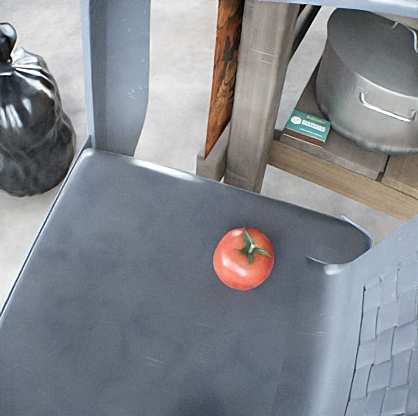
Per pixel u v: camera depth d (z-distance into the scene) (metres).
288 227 0.585
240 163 0.914
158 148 1.178
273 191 1.125
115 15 0.554
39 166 1.004
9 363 0.480
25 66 0.913
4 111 0.876
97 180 0.599
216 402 0.481
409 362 0.376
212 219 0.584
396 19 0.547
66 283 0.530
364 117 0.845
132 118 0.708
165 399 0.478
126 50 0.602
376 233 1.077
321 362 0.494
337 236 0.580
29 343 0.493
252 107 0.799
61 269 0.538
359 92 0.811
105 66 0.614
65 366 0.484
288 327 0.524
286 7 0.634
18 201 1.090
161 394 0.481
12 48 0.874
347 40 0.825
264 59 0.716
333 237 0.580
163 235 0.568
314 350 0.506
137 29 0.578
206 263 0.557
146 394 0.479
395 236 0.464
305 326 0.524
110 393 0.475
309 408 0.470
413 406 0.344
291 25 0.689
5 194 1.099
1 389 0.465
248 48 0.714
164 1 1.484
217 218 0.585
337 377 0.468
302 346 0.512
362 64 0.796
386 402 0.377
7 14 1.447
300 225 0.586
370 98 0.809
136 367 0.492
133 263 0.549
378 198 0.918
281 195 1.120
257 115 0.807
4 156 0.969
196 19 1.439
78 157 0.630
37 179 1.034
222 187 0.607
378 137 0.862
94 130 0.642
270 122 0.835
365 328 0.458
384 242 0.479
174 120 1.225
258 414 0.475
